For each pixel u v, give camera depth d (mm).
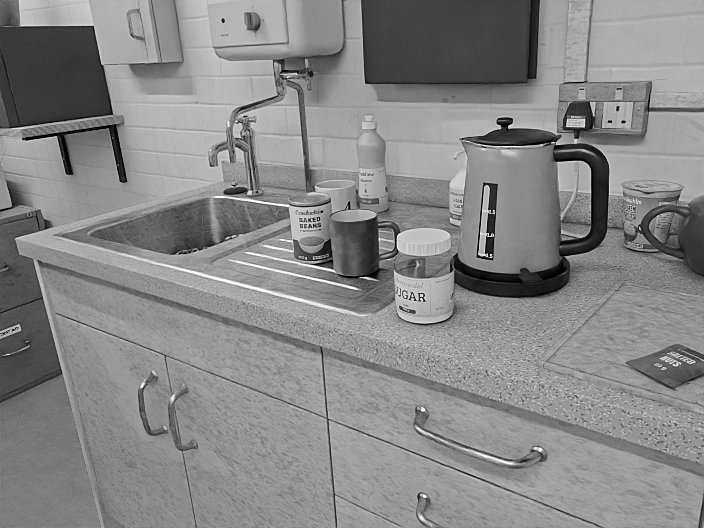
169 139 1873
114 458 1446
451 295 805
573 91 1089
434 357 731
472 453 726
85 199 2278
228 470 1157
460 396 766
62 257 1215
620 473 668
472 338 763
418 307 794
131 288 1097
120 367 1284
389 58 1249
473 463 789
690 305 807
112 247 1203
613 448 664
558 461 711
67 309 1345
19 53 1740
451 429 793
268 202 1478
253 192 1541
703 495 622
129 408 1319
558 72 1134
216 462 1174
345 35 1382
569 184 1187
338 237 970
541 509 747
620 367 672
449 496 833
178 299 1019
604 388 642
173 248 1510
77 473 1984
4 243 2334
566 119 1087
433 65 1198
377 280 975
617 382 644
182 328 1096
